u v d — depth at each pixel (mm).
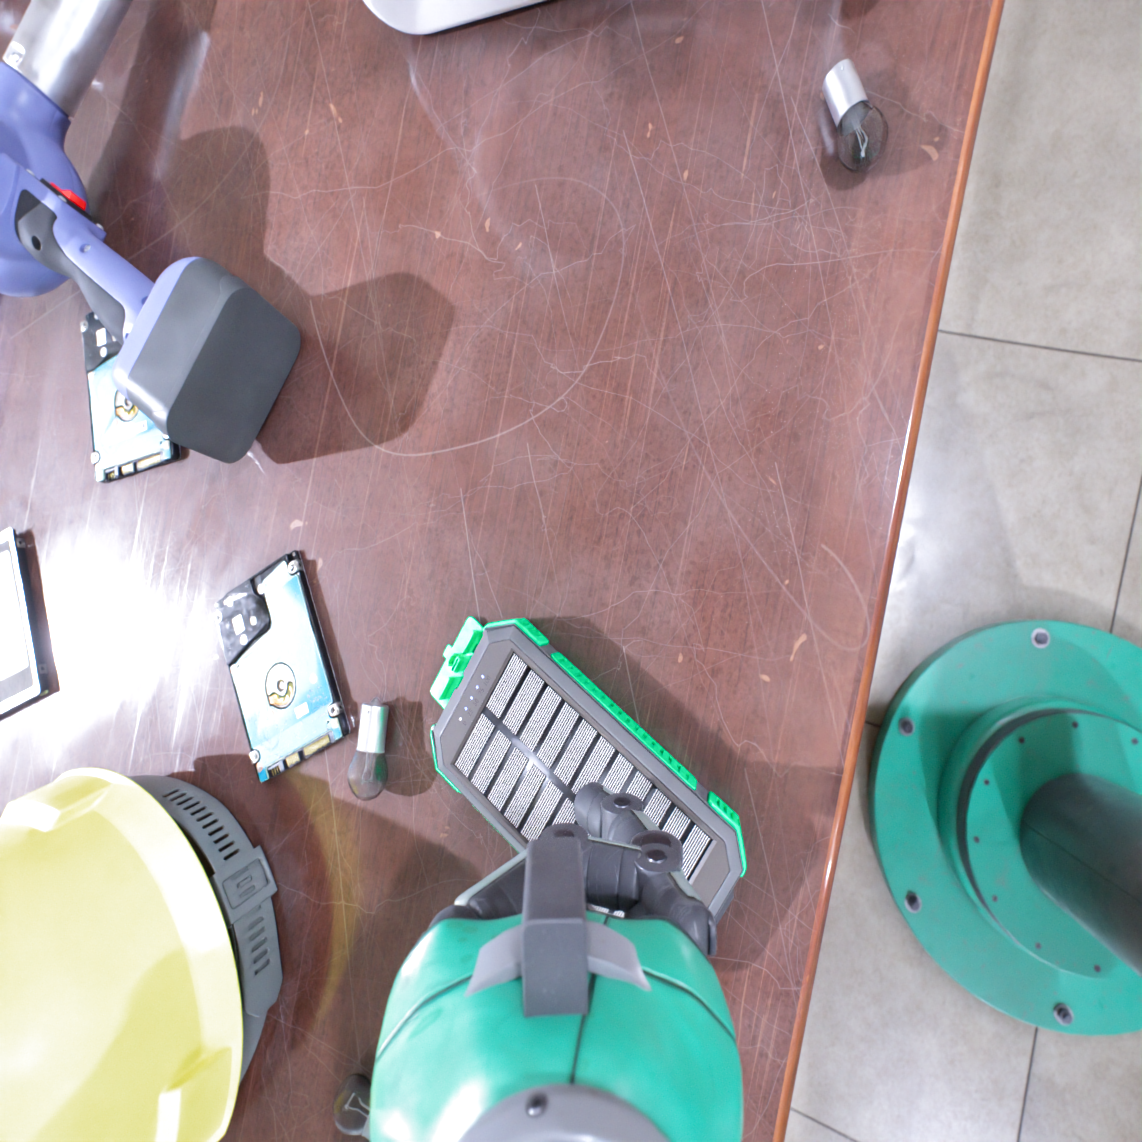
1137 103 1041
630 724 309
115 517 416
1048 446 1050
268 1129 367
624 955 145
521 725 311
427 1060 134
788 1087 300
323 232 383
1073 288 1051
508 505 345
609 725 300
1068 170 1061
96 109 433
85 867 307
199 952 320
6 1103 256
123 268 354
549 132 348
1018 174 1079
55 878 298
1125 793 807
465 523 351
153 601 405
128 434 408
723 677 312
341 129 383
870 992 1085
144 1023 294
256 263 395
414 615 357
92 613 417
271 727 371
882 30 306
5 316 447
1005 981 995
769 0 320
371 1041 353
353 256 377
